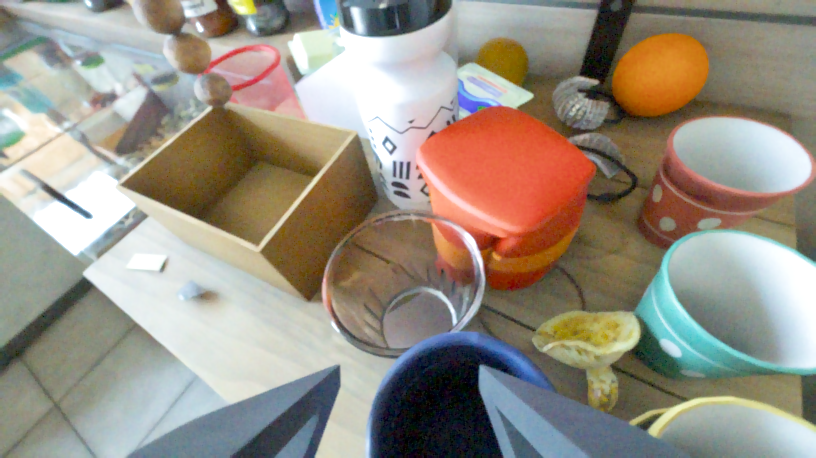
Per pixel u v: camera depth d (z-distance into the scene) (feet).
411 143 0.755
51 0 2.646
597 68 1.231
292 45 1.338
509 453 0.337
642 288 0.800
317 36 1.319
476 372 0.564
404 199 0.931
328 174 0.817
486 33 1.365
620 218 0.922
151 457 0.204
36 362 4.121
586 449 0.218
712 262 0.617
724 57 1.040
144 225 1.188
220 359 0.851
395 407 0.470
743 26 0.966
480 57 1.199
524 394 0.321
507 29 1.311
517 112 0.716
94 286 4.705
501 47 1.164
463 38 1.432
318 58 1.277
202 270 1.030
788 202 0.876
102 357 4.031
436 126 0.737
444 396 0.706
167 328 0.927
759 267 0.574
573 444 0.225
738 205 0.640
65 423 3.622
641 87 1.011
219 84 0.913
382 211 1.064
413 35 0.576
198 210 1.118
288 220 0.737
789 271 0.541
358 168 0.931
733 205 0.644
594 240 0.894
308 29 1.629
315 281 0.904
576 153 0.621
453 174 0.635
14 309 3.939
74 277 4.341
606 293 0.806
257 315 0.910
